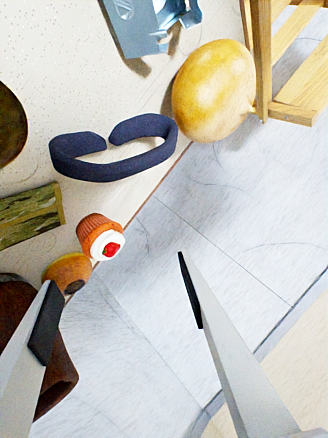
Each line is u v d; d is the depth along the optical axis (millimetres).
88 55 262
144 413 560
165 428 563
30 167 290
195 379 738
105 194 402
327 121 768
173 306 825
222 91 301
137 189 451
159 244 909
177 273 849
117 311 860
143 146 397
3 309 294
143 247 934
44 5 214
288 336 667
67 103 276
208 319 78
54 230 372
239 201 822
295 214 739
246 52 309
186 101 312
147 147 404
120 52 283
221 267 791
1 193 285
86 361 578
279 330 673
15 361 77
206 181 893
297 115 572
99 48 265
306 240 709
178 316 809
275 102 624
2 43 210
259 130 857
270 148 824
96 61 271
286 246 727
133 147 383
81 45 252
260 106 584
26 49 223
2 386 71
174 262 865
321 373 618
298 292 684
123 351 697
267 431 52
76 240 419
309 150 769
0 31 205
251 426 53
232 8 356
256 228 776
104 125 325
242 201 818
